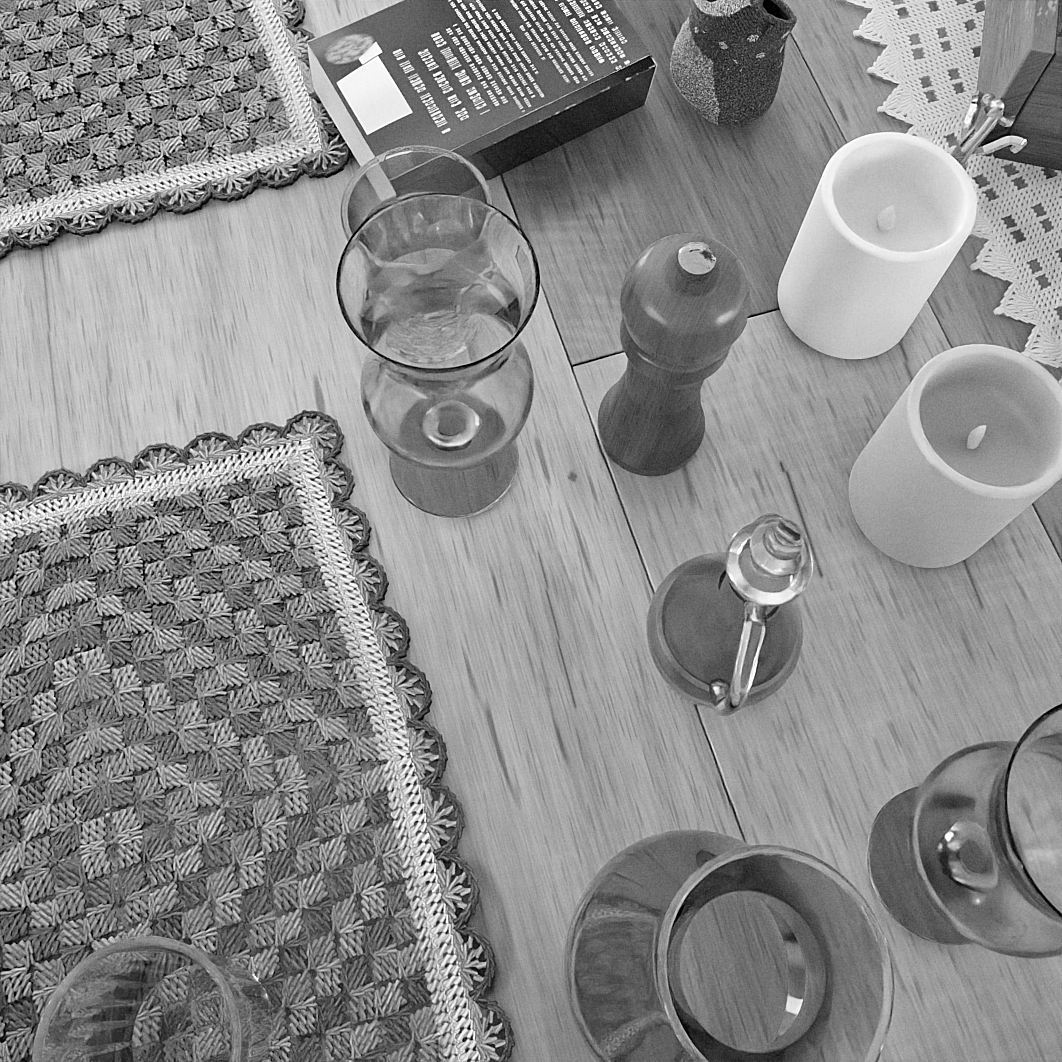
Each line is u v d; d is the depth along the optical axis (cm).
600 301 70.8
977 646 62.4
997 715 61.0
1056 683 61.7
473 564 64.3
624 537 64.9
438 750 60.1
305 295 71.1
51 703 61.0
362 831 58.5
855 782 59.7
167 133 75.5
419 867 57.8
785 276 68.3
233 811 58.9
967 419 58.9
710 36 69.5
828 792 59.5
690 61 72.0
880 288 61.4
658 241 53.5
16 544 64.6
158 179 74.0
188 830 58.8
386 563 64.4
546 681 61.8
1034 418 58.0
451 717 61.0
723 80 71.1
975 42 78.4
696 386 58.8
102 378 68.9
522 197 73.8
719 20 67.6
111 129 75.6
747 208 73.5
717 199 73.7
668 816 59.1
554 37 72.6
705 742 60.5
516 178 74.4
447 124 70.4
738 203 73.6
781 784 59.7
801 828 58.8
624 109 75.5
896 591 63.7
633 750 60.3
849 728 60.8
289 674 62.0
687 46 71.9
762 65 69.9
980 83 73.2
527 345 69.7
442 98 70.8
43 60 78.0
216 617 62.8
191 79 77.3
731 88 71.3
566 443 67.2
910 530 60.1
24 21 79.3
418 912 57.0
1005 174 74.1
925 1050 54.9
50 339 70.0
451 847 58.0
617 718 61.0
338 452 66.9
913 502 58.0
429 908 57.0
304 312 70.6
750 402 68.2
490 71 71.6
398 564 64.3
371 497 65.9
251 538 65.0
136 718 60.8
